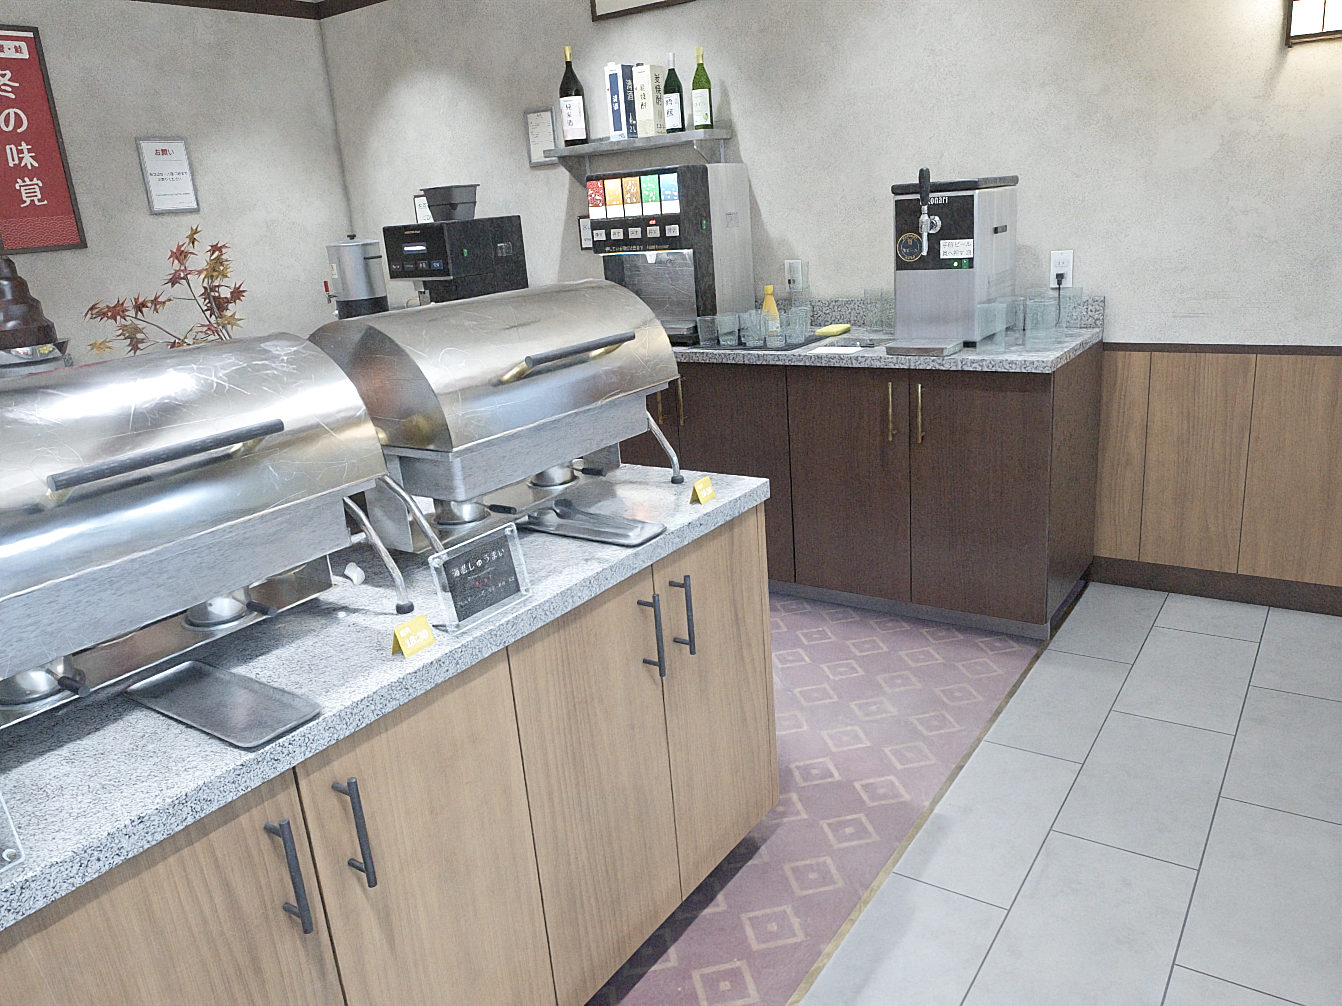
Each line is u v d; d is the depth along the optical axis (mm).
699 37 3774
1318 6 2608
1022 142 3225
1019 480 2910
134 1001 1021
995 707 2724
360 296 4792
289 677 1283
